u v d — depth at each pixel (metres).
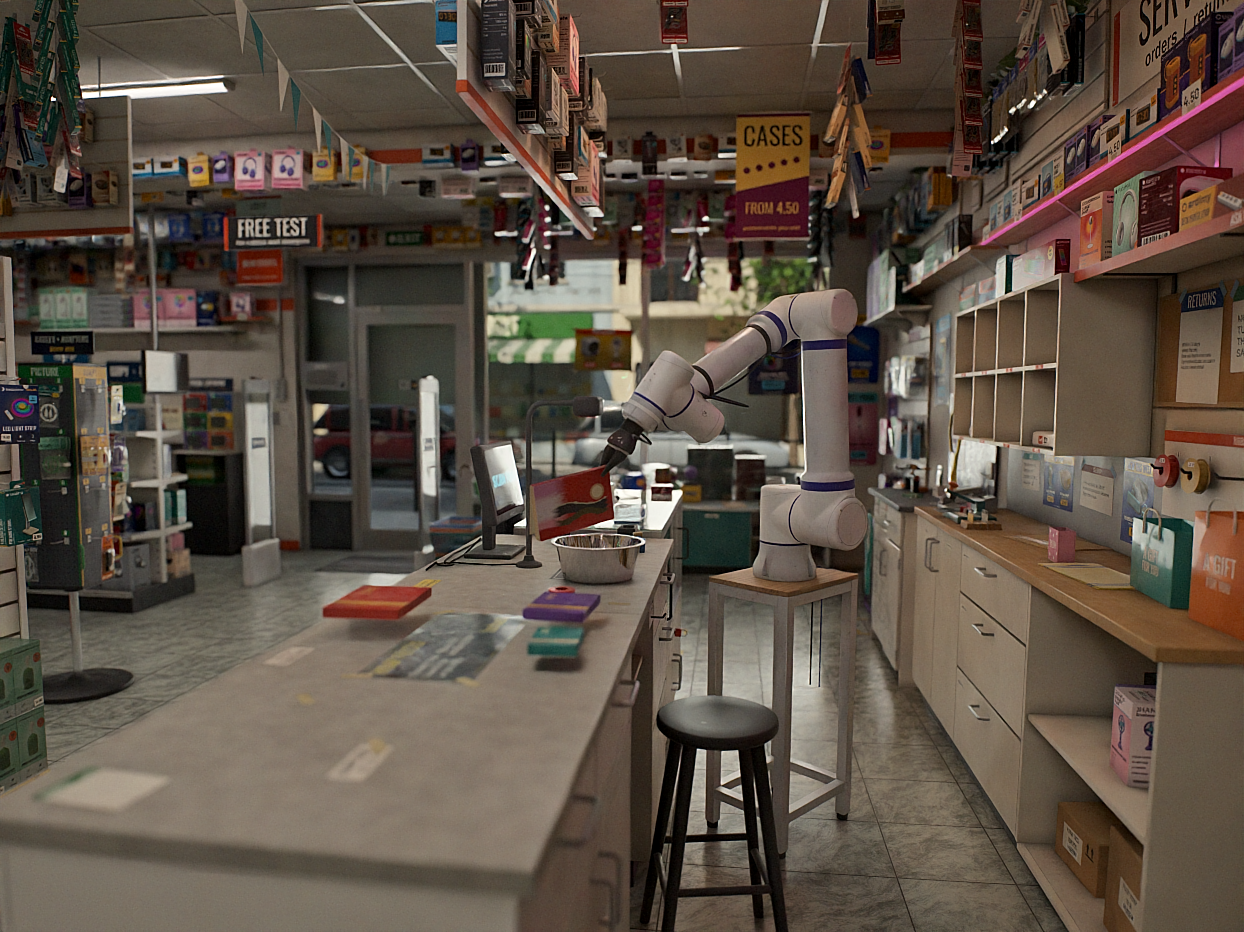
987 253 3.967
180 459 7.413
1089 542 2.870
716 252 7.077
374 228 7.378
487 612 1.818
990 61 3.747
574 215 3.424
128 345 7.778
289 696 1.291
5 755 2.219
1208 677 1.625
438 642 1.589
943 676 3.336
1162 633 1.729
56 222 3.780
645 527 6.718
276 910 0.868
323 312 7.798
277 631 5.014
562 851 1.066
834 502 2.464
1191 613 1.839
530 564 2.301
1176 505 2.306
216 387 7.400
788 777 2.529
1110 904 2.001
